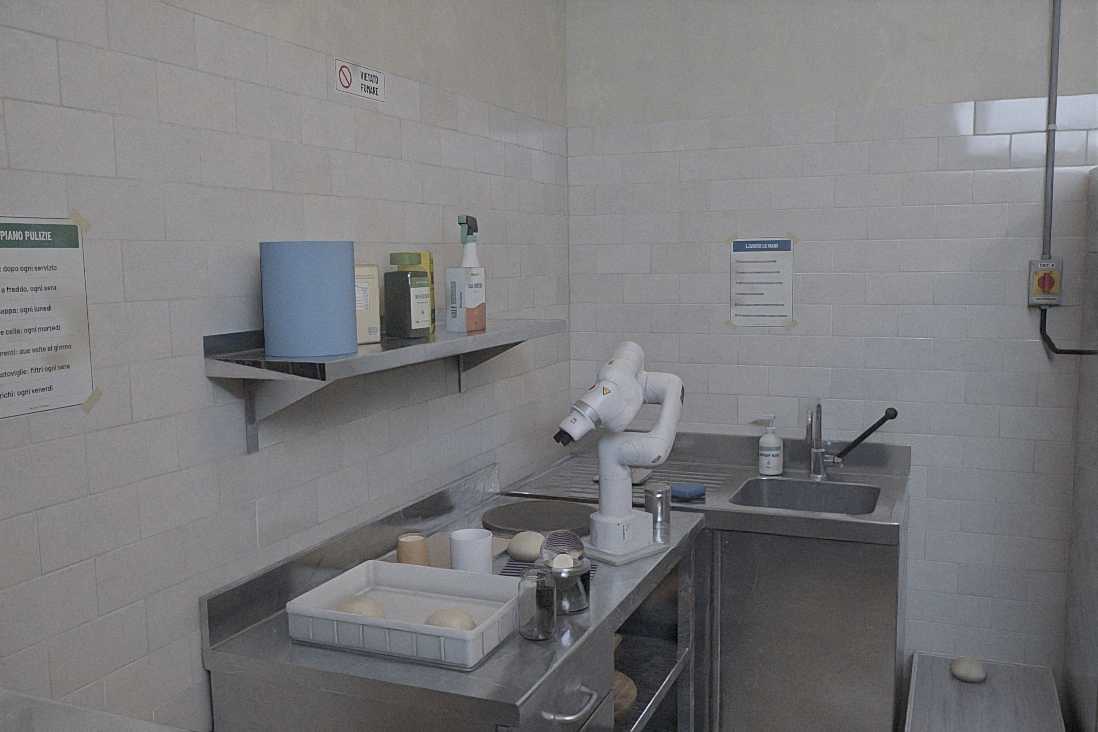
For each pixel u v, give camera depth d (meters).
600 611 2.001
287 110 2.019
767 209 3.216
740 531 2.776
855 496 3.074
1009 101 2.910
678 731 2.804
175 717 1.780
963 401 3.057
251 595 1.935
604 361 3.496
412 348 1.987
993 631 3.103
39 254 1.482
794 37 3.120
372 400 2.352
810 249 3.179
